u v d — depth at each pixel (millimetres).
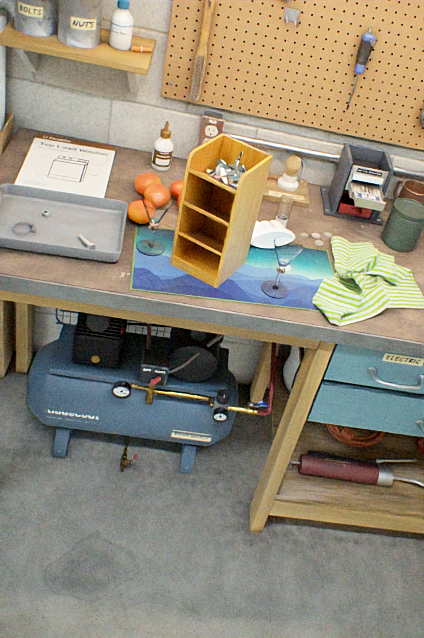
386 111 1928
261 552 2110
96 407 2074
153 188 1771
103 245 1627
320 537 2196
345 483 2140
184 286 1581
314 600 2030
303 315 1599
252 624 1935
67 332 2144
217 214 1555
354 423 1838
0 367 2368
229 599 1975
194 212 1605
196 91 1843
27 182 1752
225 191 1623
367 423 1839
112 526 2067
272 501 2054
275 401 2337
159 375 1943
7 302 2253
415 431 1861
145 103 1928
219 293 1589
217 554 2073
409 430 1858
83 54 1645
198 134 1988
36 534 1996
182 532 2103
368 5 1750
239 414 2511
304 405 1795
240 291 1612
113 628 1844
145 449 2304
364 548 2200
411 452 2297
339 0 1742
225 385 2121
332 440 2261
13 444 2207
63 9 1621
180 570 2009
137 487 2187
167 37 1816
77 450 2243
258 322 1571
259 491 2097
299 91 1889
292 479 2107
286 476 2111
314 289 1681
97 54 1663
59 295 1515
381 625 2017
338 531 2227
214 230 1694
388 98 1904
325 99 1904
